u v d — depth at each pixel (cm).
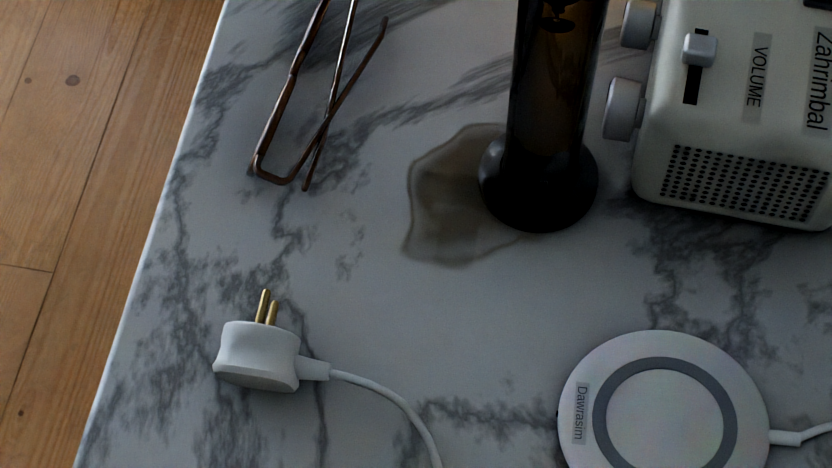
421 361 63.9
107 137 156.4
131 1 165.4
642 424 61.3
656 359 62.7
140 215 151.5
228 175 68.7
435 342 64.3
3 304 146.6
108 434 62.4
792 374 63.4
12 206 152.2
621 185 68.2
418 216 67.5
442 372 63.6
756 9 62.8
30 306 146.5
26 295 147.1
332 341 64.4
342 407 62.9
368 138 69.7
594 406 61.7
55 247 149.8
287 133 69.8
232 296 65.6
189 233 67.2
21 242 150.1
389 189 68.2
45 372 142.9
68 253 149.4
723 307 65.0
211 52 72.3
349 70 71.6
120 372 63.8
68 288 147.4
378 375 63.6
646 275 65.9
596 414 61.5
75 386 142.1
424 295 65.5
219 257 66.5
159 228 67.3
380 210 67.7
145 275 66.1
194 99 71.0
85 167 154.5
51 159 155.0
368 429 62.4
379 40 69.8
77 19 164.2
